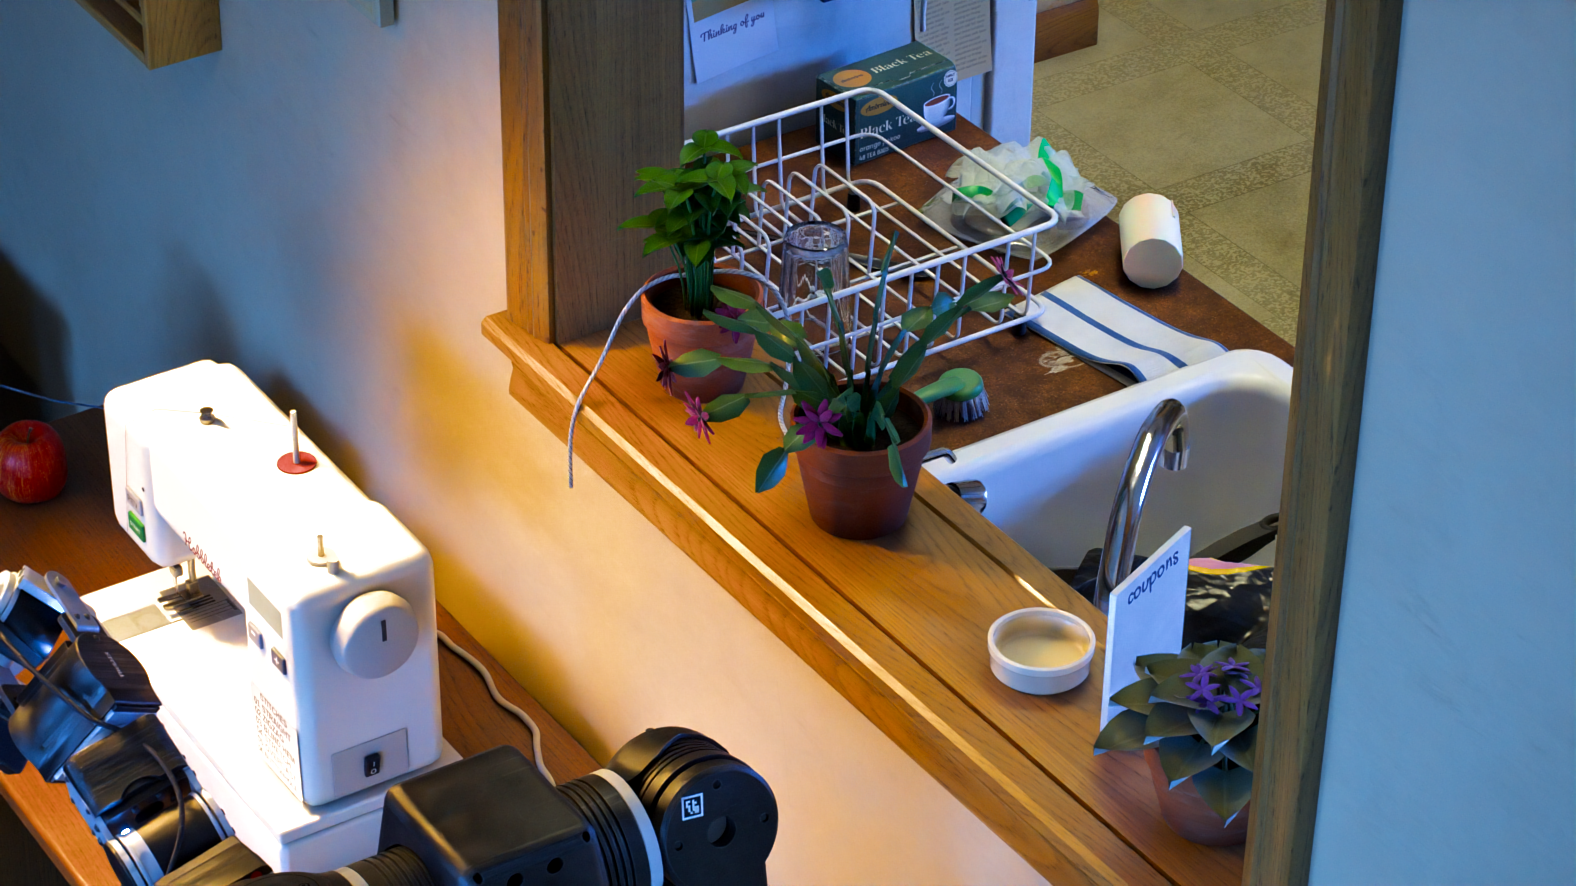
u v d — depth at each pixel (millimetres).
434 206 3358
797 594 2926
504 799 2517
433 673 3157
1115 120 5923
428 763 3202
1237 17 6228
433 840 2485
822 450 2931
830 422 2812
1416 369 2240
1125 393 3535
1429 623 2303
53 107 4147
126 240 4069
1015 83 4154
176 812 2652
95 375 4290
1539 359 2141
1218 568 3297
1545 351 2134
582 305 3218
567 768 3340
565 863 2491
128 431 3268
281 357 3780
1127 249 3692
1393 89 2178
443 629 3511
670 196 3024
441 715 3401
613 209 3187
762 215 3717
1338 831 2453
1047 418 3498
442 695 3426
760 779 2594
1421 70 2153
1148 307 3687
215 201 3809
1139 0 6274
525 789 2526
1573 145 2061
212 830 2646
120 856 2629
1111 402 3522
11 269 4442
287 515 3132
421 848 2494
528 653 3476
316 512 3137
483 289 3322
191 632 3369
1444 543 2267
